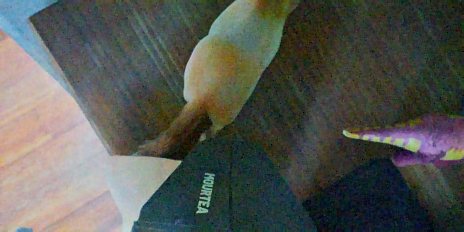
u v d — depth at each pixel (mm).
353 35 447
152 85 421
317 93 440
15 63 1115
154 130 420
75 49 413
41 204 1113
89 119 414
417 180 451
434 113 391
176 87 423
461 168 457
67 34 412
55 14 412
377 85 448
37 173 1114
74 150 1127
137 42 420
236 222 173
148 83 420
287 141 435
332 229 434
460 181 457
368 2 450
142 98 419
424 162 404
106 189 1134
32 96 1118
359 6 449
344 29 446
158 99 421
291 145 436
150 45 422
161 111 421
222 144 216
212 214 175
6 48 1114
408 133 392
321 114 440
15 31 454
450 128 381
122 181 377
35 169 1114
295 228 175
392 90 450
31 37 480
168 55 423
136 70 419
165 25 424
